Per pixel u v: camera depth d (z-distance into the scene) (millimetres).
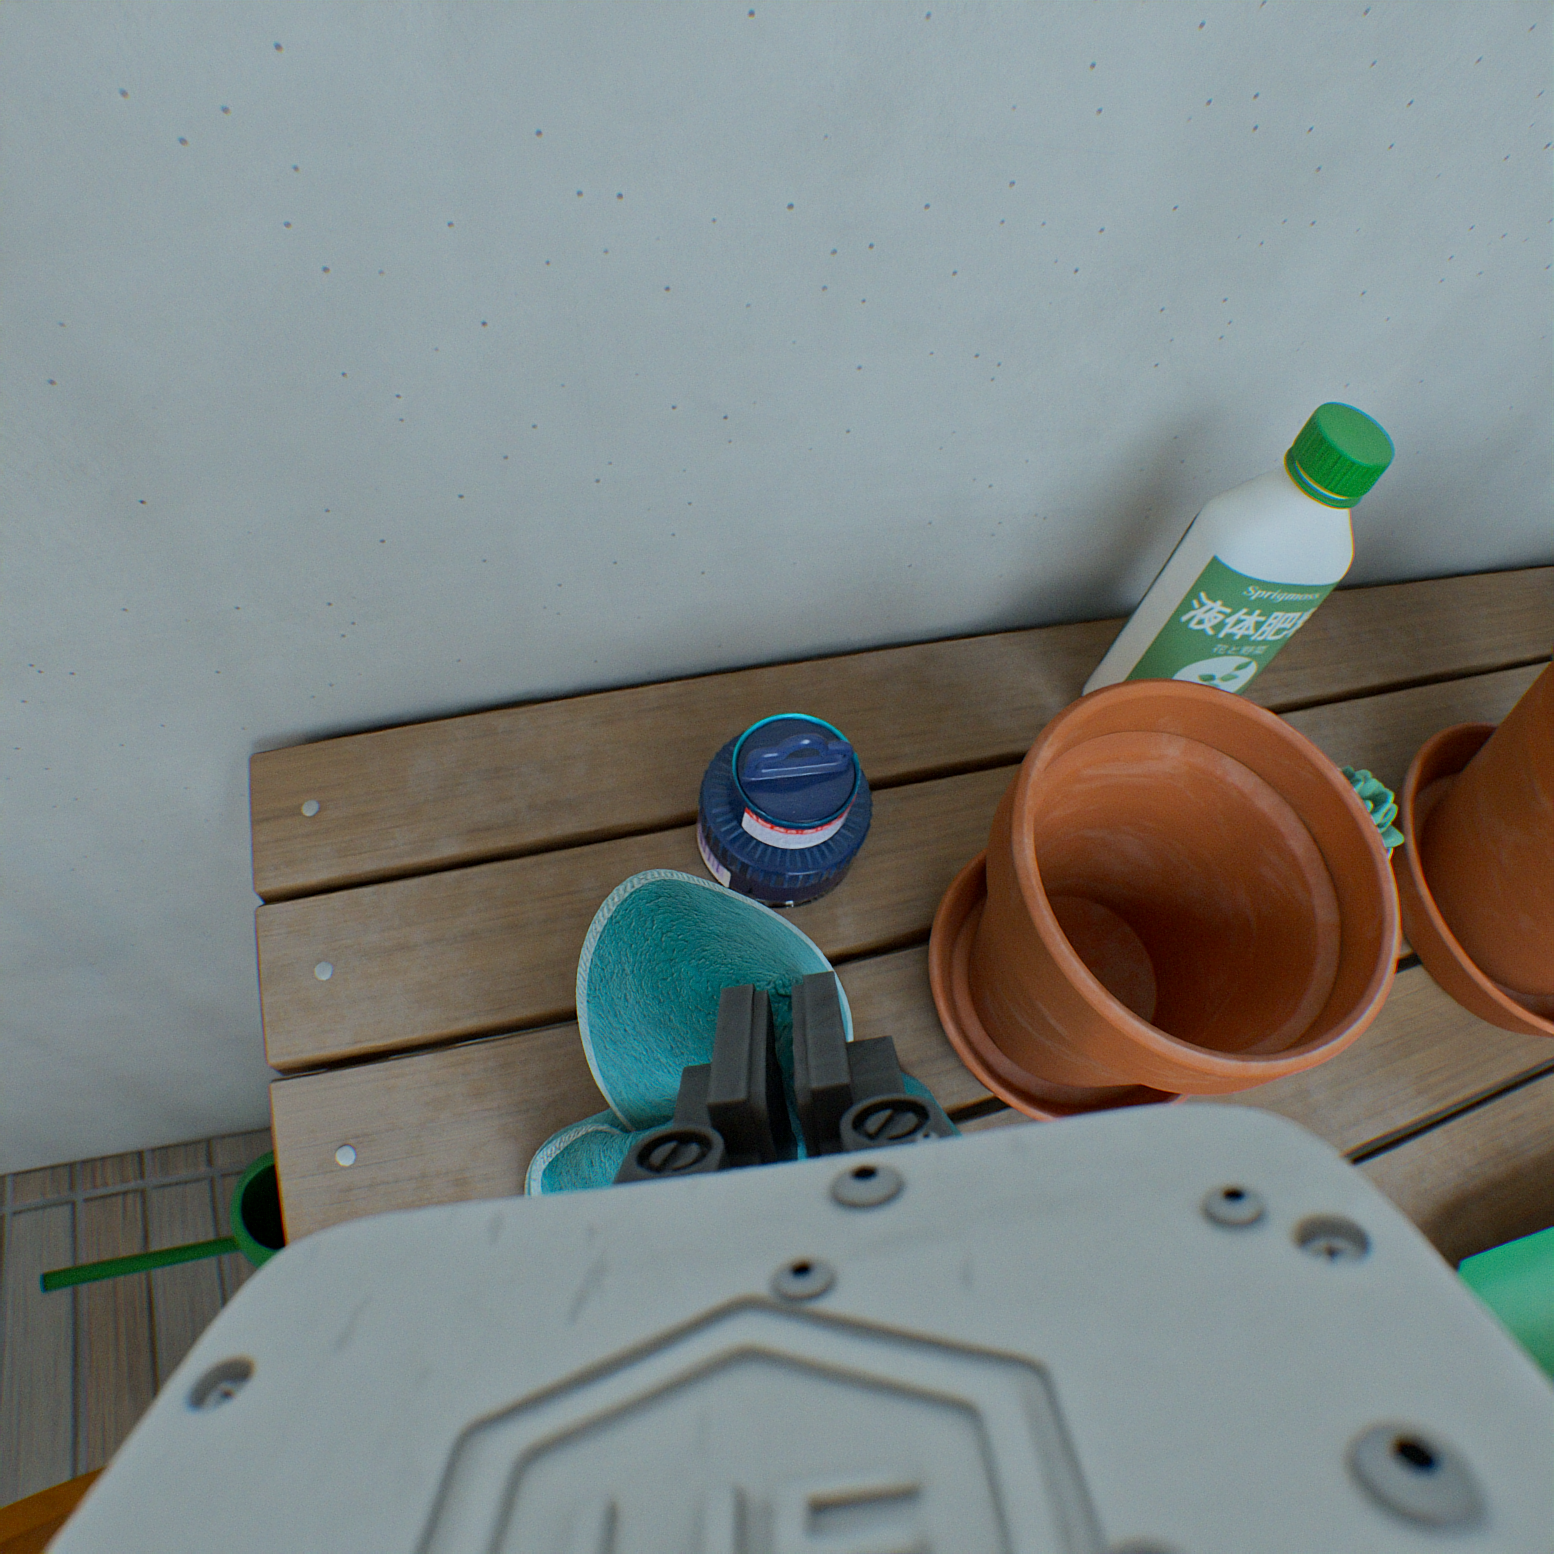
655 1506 50
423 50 186
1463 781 388
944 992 341
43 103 173
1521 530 523
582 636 390
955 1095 345
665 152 224
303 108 188
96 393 231
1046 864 352
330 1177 302
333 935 342
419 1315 69
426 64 188
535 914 357
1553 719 320
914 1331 61
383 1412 59
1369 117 256
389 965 340
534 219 230
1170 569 355
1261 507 314
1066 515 404
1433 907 374
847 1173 78
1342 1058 370
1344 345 346
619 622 389
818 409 317
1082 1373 54
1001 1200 73
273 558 304
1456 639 499
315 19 174
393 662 370
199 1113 833
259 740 386
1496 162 281
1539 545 547
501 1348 65
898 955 368
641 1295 69
